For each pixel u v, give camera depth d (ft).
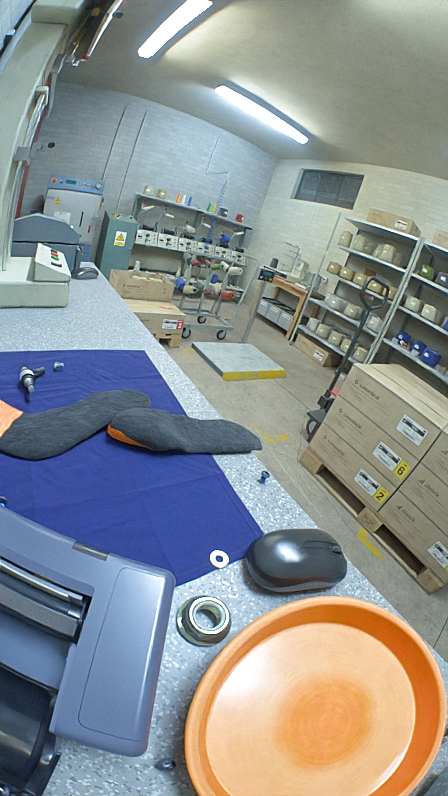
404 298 10.480
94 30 0.920
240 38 3.792
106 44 3.966
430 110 4.133
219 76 6.258
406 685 0.388
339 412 5.171
